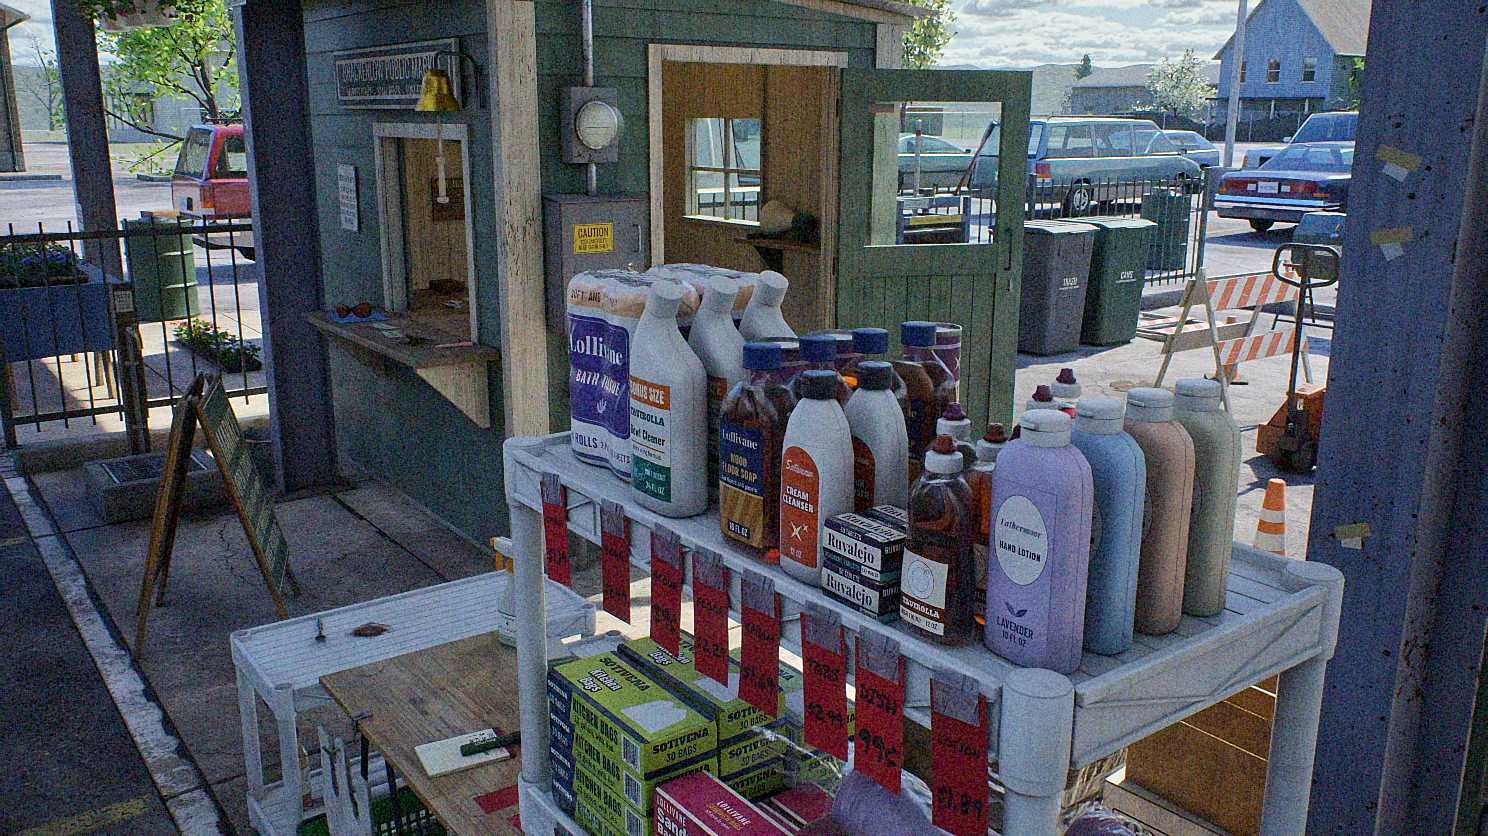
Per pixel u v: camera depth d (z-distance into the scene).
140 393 6.002
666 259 7.215
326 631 3.103
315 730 3.679
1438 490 1.717
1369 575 1.603
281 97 5.596
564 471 1.350
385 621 3.165
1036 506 0.864
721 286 1.249
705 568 1.124
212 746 3.584
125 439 6.511
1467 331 1.674
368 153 5.626
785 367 1.187
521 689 1.524
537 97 4.524
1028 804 0.847
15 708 3.807
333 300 6.321
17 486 6.068
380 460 6.075
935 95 5.418
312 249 5.812
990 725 0.860
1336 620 1.044
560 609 3.246
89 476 5.743
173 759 3.511
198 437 6.733
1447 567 1.772
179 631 4.378
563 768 1.486
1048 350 9.385
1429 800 1.841
